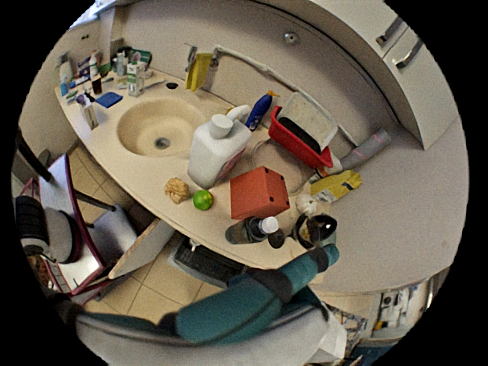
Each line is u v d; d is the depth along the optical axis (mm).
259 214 402
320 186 611
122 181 315
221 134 255
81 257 151
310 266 54
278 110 560
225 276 807
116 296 484
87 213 681
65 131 532
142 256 398
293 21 255
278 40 363
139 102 485
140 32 370
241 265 866
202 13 300
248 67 514
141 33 379
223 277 771
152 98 532
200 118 616
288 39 335
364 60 210
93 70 322
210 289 898
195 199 355
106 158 313
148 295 647
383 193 352
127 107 440
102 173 916
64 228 121
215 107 687
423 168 169
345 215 511
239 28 358
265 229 233
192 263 745
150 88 564
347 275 316
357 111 441
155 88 579
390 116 338
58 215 115
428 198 126
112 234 664
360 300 1344
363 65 251
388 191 329
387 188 339
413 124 179
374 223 338
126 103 447
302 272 51
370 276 227
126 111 432
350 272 314
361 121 461
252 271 84
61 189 178
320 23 187
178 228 335
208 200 363
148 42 450
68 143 641
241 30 365
